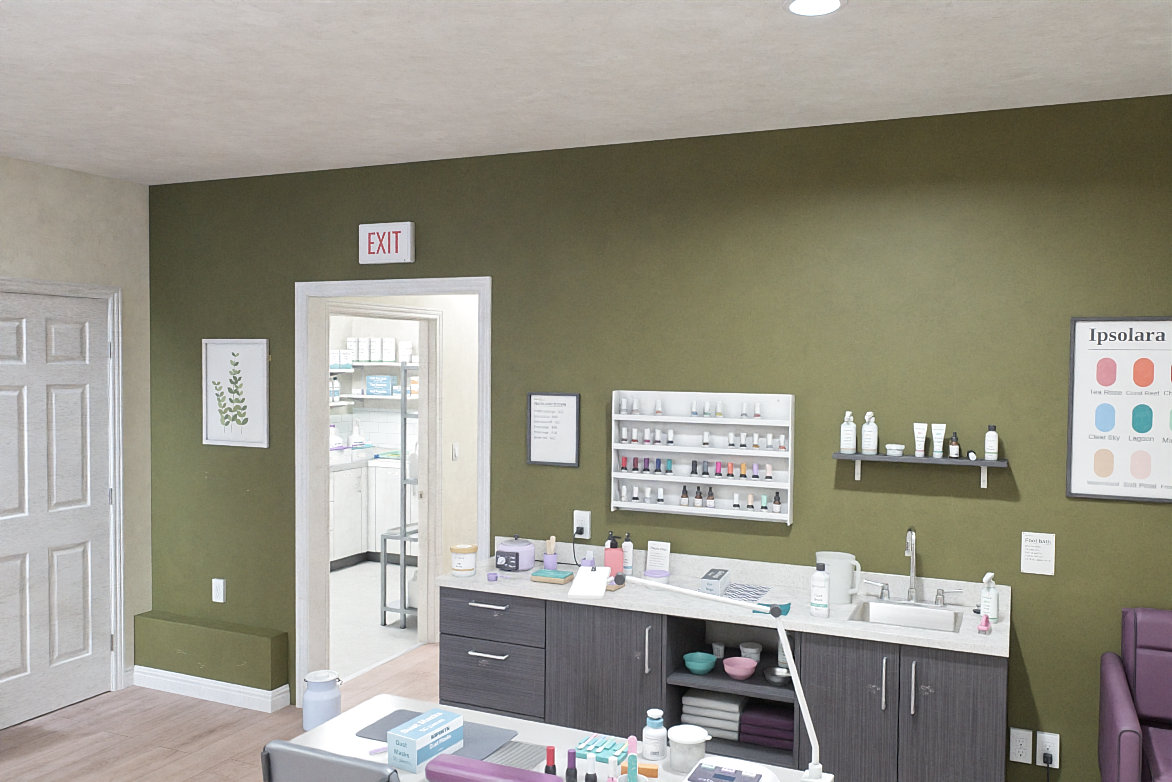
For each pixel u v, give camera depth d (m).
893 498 3.687
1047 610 3.478
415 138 4.052
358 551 8.212
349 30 2.717
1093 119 3.371
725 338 3.941
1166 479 3.308
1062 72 3.042
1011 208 3.487
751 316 3.893
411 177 4.546
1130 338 3.340
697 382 3.996
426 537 6.018
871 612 3.611
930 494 3.631
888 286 3.671
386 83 3.240
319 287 4.770
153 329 5.265
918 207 3.618
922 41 2.761
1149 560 3.341
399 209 4.579
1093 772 3.432
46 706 4.768
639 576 4.007
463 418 6.290
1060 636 3.463
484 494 4.416
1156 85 3.174
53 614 4.798
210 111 3.637
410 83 3.237
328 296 4.821
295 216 4.838
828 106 3.477
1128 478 3.355
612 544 3.922
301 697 4.896
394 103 3.495
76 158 4.538
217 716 4.772
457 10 2.552
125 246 5.121
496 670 3.854
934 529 3.629
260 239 4.935
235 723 4.683
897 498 3.681
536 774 2.283
